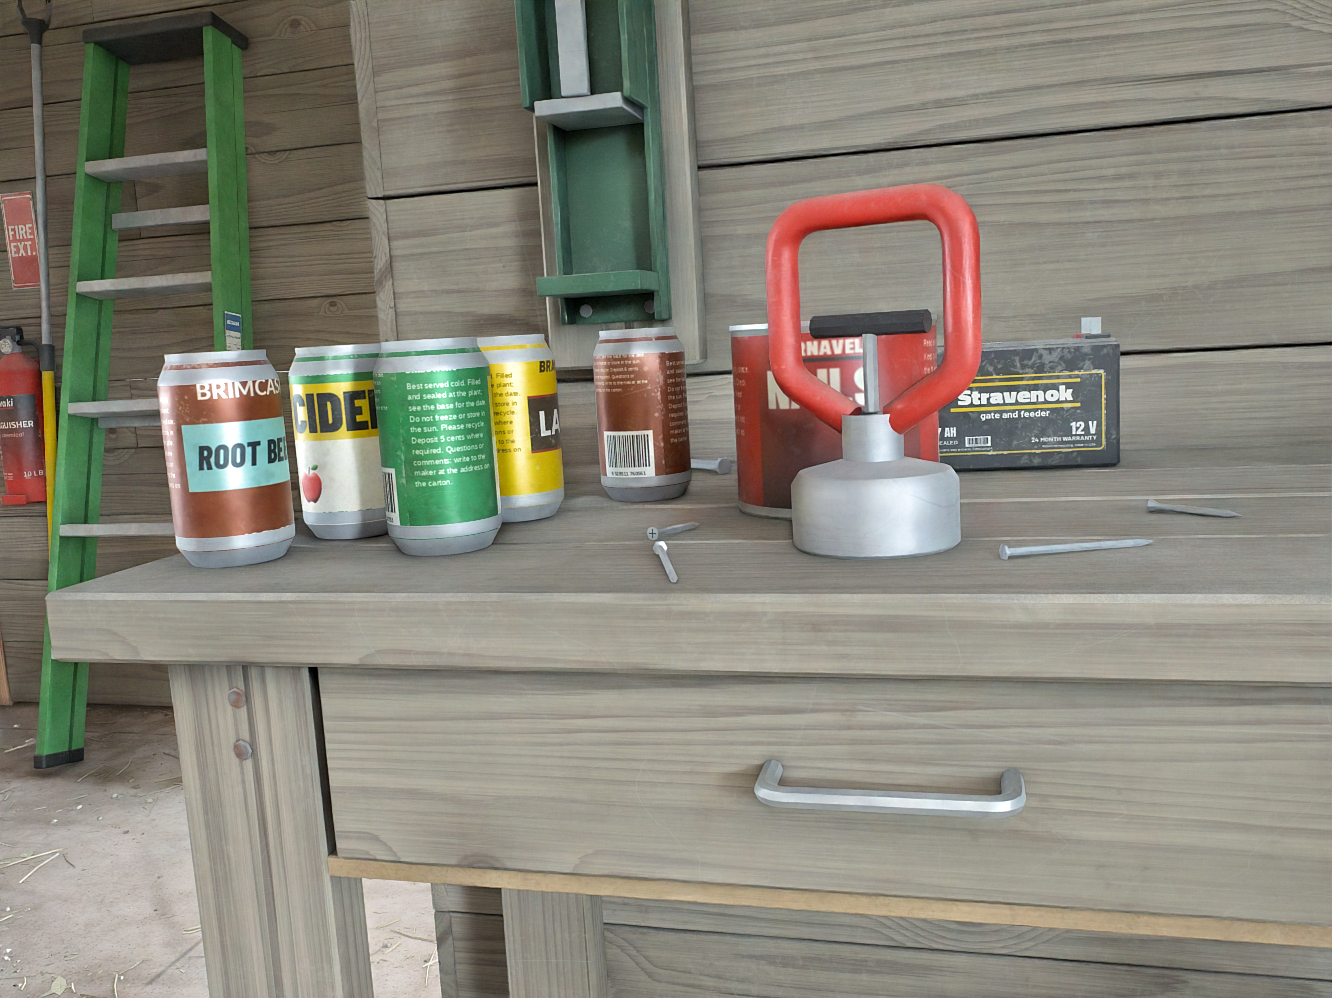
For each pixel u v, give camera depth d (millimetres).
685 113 980
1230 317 932
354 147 2821
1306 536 571
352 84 2798
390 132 1088
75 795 2618
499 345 734
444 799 595
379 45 1077
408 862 608
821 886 551
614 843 575
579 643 533
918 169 975
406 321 1115
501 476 742
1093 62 927
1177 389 949
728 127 1008
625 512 773
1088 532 609
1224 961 1011
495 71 1053
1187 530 599
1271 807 493
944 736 524
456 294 1098
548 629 535
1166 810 504
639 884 587
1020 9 935
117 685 3256
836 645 502
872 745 533
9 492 3071
